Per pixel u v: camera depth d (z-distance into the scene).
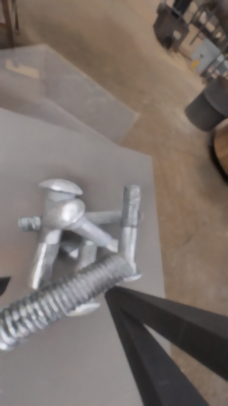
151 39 2.338
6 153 0.172
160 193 1.275
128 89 1.585
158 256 0.218
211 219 1.475
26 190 0.168
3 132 0.178
